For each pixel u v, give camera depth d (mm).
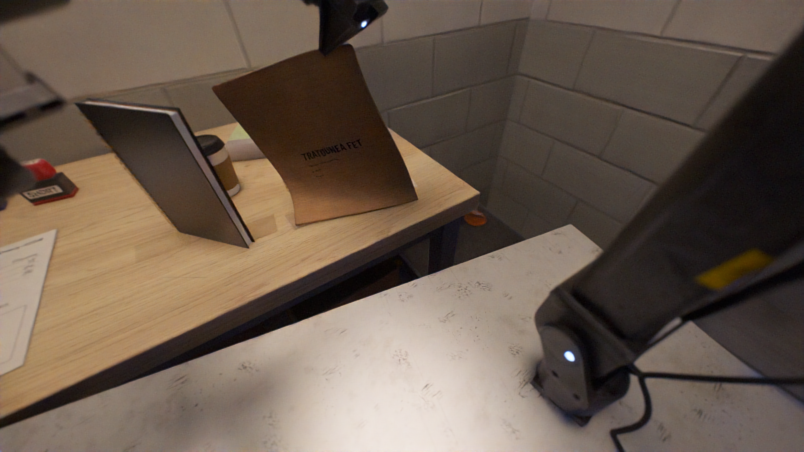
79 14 555
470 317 351
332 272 438
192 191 384
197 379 309
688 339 324
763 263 118
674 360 308
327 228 476
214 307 375
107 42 594
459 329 340
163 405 292
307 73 362
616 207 1151
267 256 436
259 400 292
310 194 518
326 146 453
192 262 432
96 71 609
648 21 859
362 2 260
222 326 381
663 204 138
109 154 683
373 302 370
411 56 971
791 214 105
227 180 521
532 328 338
